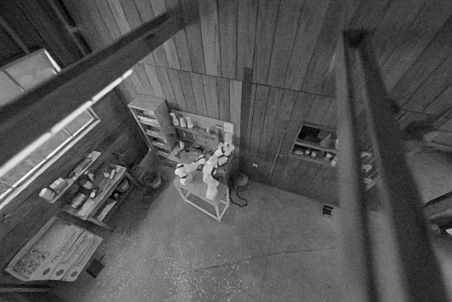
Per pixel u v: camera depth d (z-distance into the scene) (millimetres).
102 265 3150
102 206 3397
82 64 1319
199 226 3525
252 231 3451
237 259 3171
